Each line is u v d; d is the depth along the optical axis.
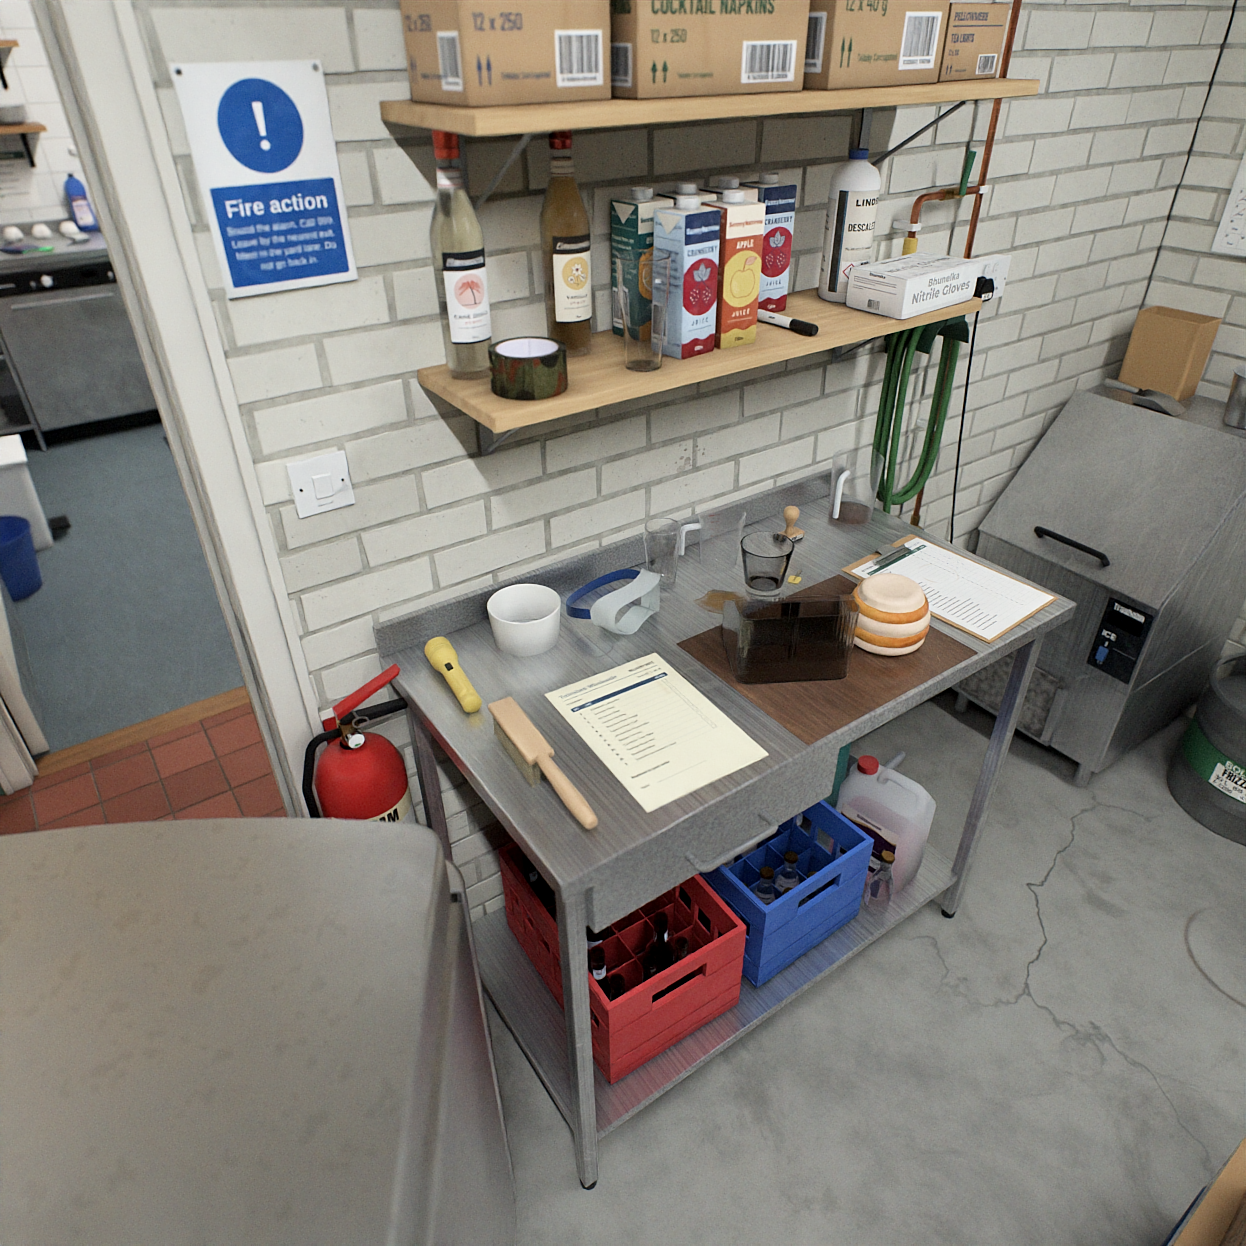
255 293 1.120
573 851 1.123
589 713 1.347
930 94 1.273
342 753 1.406
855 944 1.865
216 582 1.322
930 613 1.565
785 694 1.382
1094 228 2.130
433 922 0.955
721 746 1.282
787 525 1.777
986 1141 1.680
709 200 1.346
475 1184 1.069
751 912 1.685
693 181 1.426
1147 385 2.335
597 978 1.602
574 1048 1.350
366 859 1.023
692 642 1.501
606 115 1.006
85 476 4.252
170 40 0.964
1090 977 1.967
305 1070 0.815
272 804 2.432
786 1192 1.610
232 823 1.072
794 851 2.016
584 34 1.018
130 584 3.412
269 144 1.054
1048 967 1.989
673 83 1.080
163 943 0.931
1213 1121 1.707
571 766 1.252
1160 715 2.453
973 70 1.383
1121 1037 1.850
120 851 1.037
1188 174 2.234
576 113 0.985
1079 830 2.327
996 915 2.107
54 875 1.008
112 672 2.942
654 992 1.538
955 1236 1.549
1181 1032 1.858
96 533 3.765
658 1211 1.586
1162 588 2.056
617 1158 1.661
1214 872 2.208
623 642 1.505
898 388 1.977
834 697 1.374
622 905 1.200
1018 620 1.543
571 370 1.279
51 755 2.605
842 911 1.855
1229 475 2.054
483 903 1.971
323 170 1.100
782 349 1.364
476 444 1.416
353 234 1.166
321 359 1.219
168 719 2.737
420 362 1.300
